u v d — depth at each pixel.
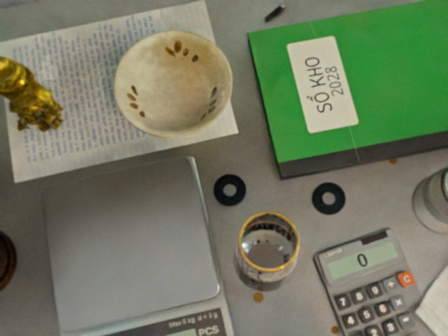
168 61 0.752
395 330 0.656
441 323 0.663
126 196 0.661
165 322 0.636
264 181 0.727
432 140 0.724
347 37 0.769
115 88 0.709
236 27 0.793
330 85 0.748
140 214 0.655
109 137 0.747
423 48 0.762
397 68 0.754
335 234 0.706
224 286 0.689
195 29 0.793
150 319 0.636
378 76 0.751
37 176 0.732
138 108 0.725
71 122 0.754
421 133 0.727
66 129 0.751
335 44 0.766
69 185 0.666
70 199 0.661
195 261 0.638
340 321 0.664
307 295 0.684
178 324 0.637
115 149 0.742
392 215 0.712
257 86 0.766
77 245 0.645
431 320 0.660
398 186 0.723
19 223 0.715
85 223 0.652
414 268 0.692
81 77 0.773
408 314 0.661
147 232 0.648
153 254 0.641
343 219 0.711
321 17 0.796
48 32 0.794
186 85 0.753
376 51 0.762
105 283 0.632
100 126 0.752
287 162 0.717
